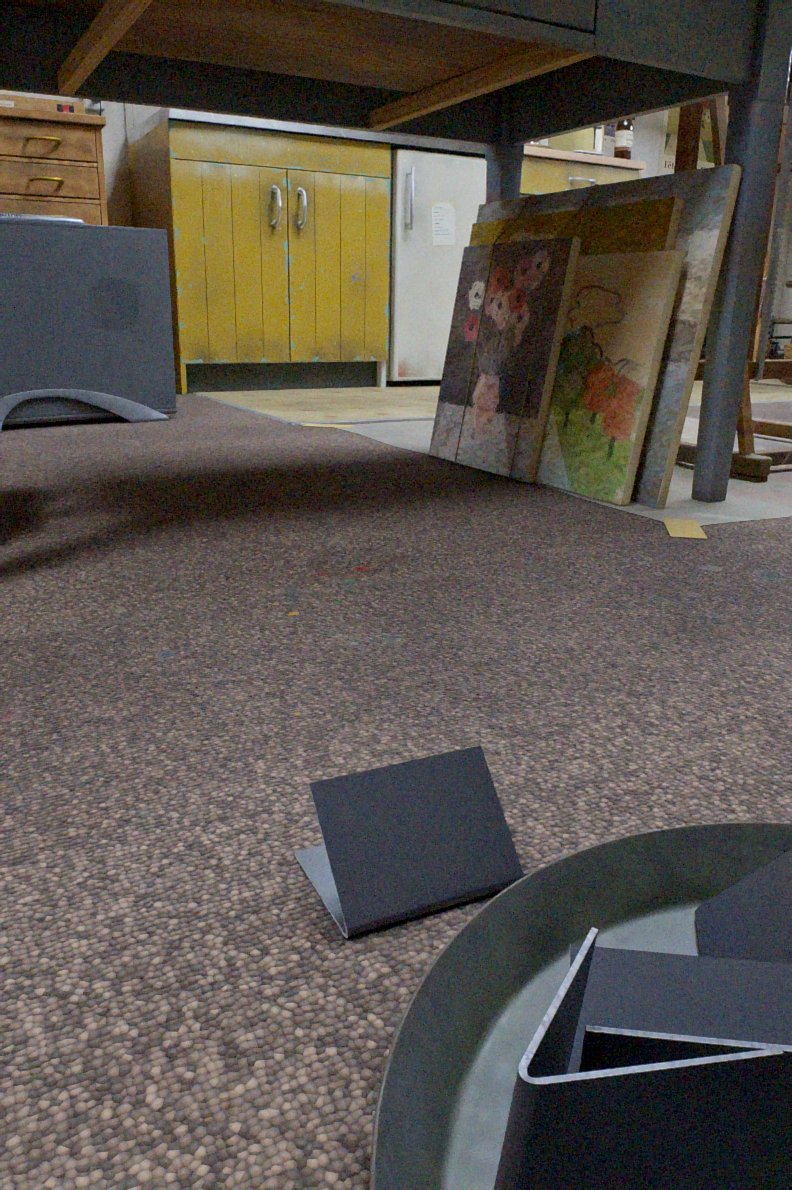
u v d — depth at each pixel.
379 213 3.128
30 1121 0.317
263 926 0.422
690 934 0.418
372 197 3.099
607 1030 0.266
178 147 2.746
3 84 1.300
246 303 2.990
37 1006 0.370
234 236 2.908
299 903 0.439
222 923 0.424
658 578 0.991
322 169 2.985
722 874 0.445
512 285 1.564
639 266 1.325
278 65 1.267
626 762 0.583
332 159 2.992
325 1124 0.319
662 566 1.039
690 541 1.156
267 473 1.580
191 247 2.852
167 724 0.625
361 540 1.132
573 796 0.541
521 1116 0.209
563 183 3.459
